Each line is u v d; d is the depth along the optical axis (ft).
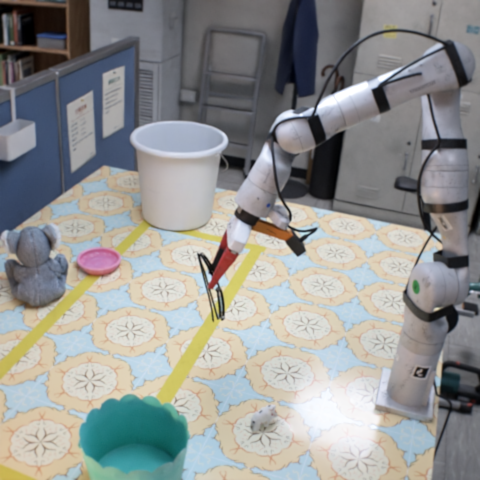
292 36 12.410
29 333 4.760
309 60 12.590
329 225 6.769
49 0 13.855
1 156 6.498
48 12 14.867
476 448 7.700
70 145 8.153
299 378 4.559
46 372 4.390
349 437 4.067
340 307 5.408
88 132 8.544
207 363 4.633
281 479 3.720
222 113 14.840
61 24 14.920
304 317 5.241
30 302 4.993
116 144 9.511
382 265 6.096
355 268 6.009
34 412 4.033
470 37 11.134
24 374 4.348
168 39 13.489
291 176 15.067
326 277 5.826
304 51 12.464
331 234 6.589
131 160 10.181
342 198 13.353
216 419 4.133
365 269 6.006
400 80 3.612
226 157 15.328
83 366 4.486
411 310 4.001
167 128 6.626
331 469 3.814
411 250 6.410
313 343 4.938
